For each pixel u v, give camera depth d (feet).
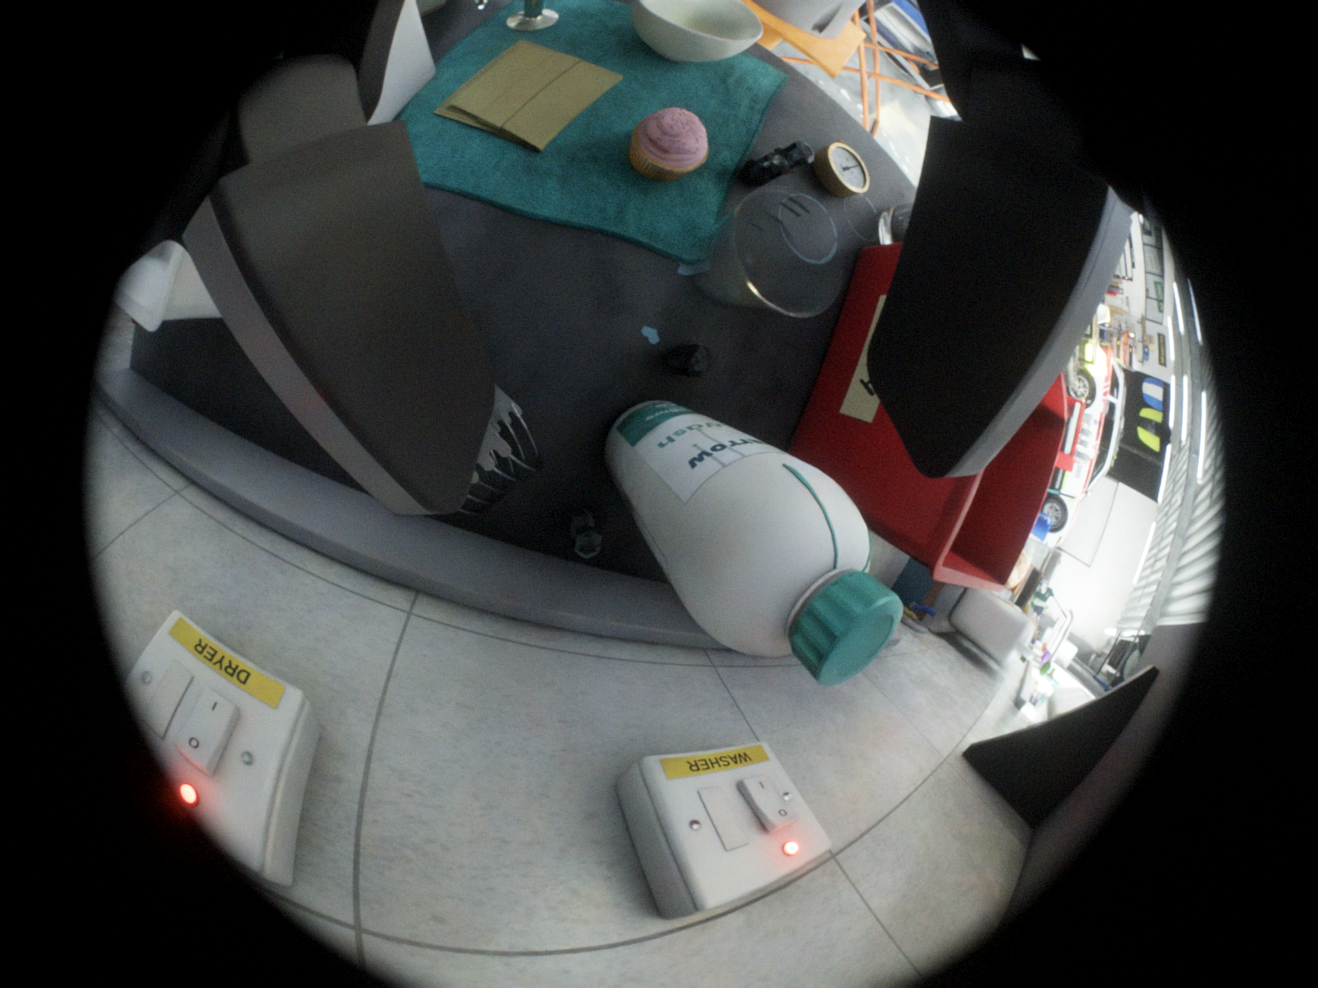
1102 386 7.660
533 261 0.730
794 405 1.093
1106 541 11.459
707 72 0.575
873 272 0.883
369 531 0.666
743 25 0.374
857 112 2.990
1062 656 3.546
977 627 1.829
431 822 0.250
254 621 0.306
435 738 0.390
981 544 1.249
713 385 0.988
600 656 0.796
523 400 0.850
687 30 0.344
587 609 0.855
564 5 0.320
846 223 0.906
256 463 0.539
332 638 0.422
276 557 0.455
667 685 0.787
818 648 0.295
